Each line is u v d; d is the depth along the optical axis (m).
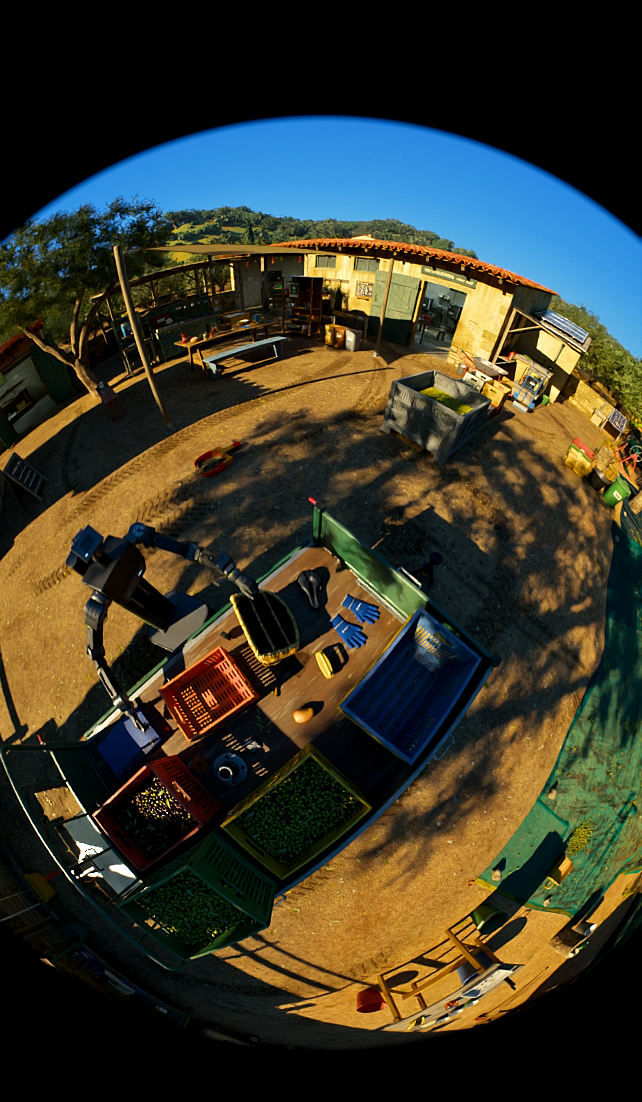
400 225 34.509
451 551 2.506
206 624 1.461
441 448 2.965
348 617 1.510
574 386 5.698
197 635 1.443
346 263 4.251
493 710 1.862
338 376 4.094
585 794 1.399
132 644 1.936
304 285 4.160
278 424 3.257
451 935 0.802
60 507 2.555
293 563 1.638
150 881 0.491
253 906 0.474
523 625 2.206
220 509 2.569
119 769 0.994
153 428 3.244
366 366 4.447
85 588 2.107
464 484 2.968
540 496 3.079
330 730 1.245
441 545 2.529
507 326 3.539
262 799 0.912
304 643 1.434
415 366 4.751
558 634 2.177
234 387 3.788
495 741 1.746
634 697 1.823
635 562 2.782
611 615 2.307
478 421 3.105
